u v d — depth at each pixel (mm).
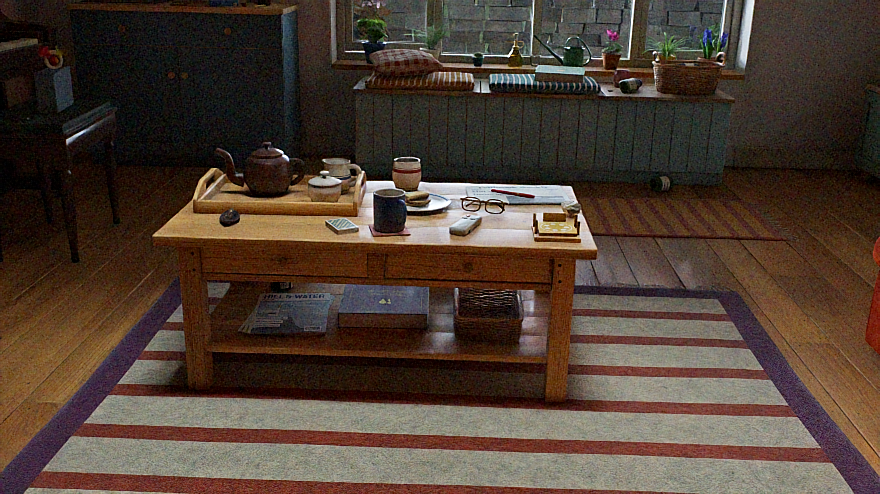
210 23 4412
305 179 2605
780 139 4952
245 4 4479
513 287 2227
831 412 2318
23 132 3096
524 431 2181
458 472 2003
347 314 2423
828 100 4872
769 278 3275
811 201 4326
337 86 4934
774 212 4125
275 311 2497
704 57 4913
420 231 2232
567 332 2254
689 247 3602
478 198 2401
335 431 2161
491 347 2334
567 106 4454
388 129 4524
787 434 2194
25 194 4139
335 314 2521
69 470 1976
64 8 4844
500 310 2555
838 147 4956
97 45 4466
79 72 4514
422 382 2414
